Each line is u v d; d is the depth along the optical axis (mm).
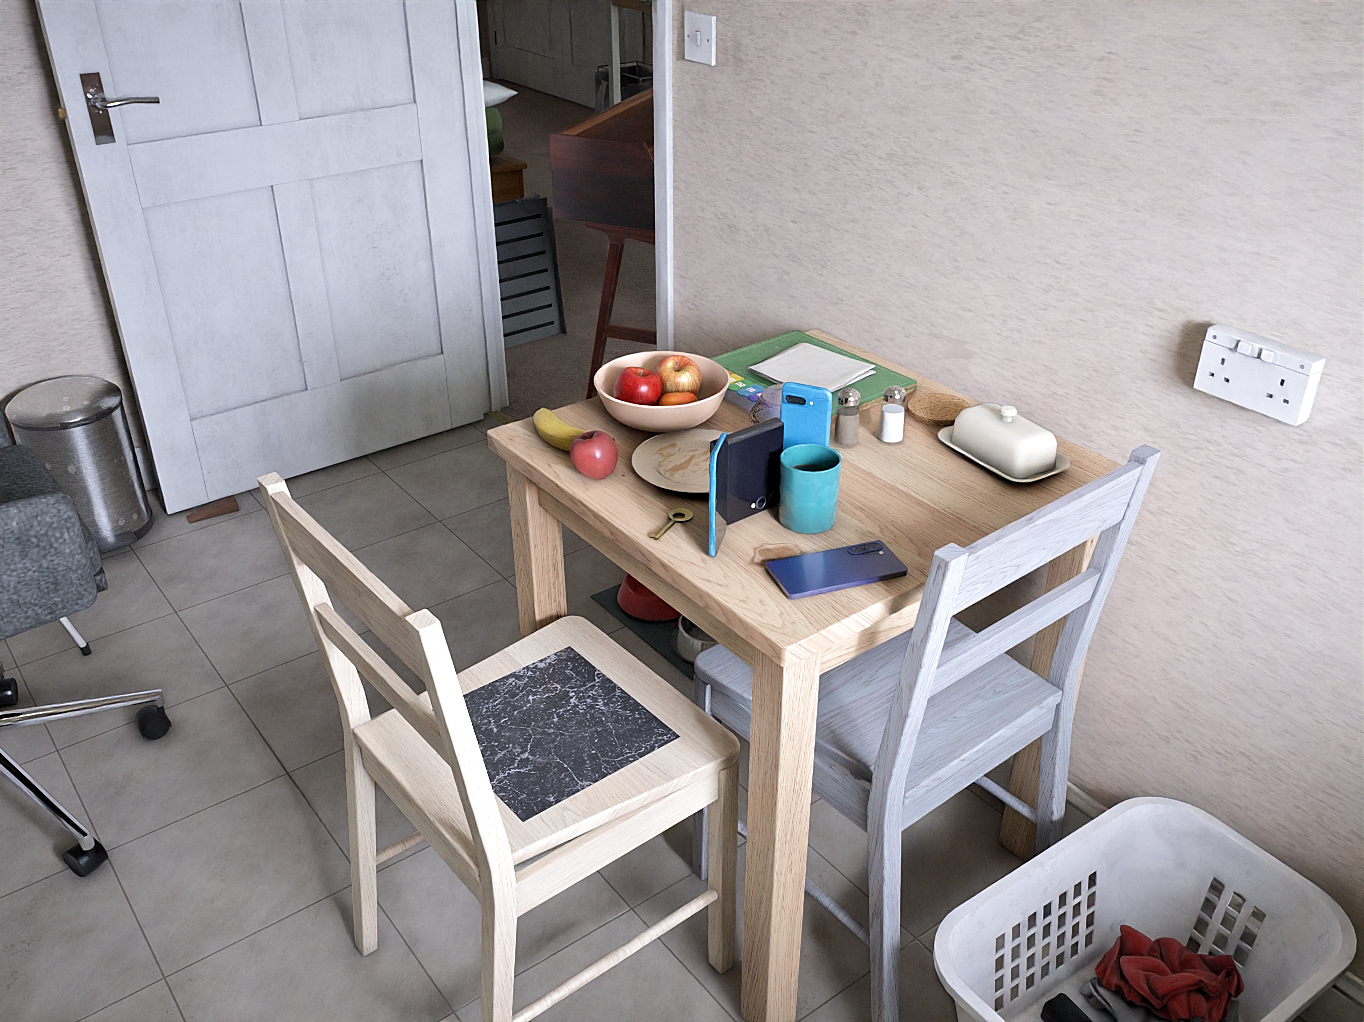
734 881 1832
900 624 1606
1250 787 1820
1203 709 1844
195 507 3163
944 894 2059
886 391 1813
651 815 1645
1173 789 1940
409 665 1352
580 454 1717
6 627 1871
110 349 3053
